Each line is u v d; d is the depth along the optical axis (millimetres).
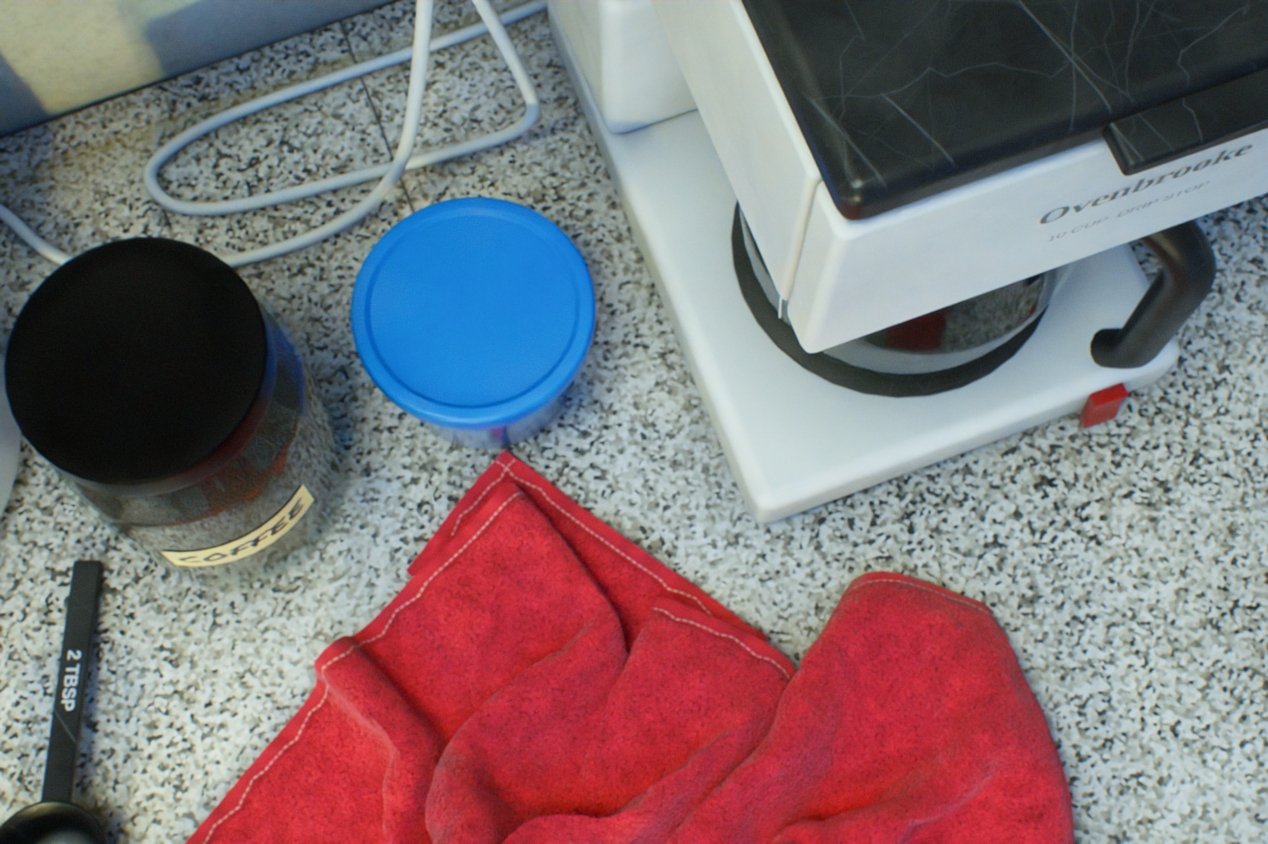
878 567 710
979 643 675
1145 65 408
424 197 761
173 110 775
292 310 745
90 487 577
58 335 582
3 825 651
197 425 572
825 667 669
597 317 744
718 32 462
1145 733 688
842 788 666
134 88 781
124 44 747
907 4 413
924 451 687
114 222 758
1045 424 728
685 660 671
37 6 699
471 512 713
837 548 712
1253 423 728
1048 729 670
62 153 769
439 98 776
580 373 736
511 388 657
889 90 406
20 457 725
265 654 699
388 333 664
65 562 711
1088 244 496
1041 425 728
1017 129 403
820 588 707
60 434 571
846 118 403
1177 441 726
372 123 772
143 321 584
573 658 663
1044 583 707
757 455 683
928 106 404
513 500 695
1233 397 732
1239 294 746
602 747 660
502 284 670
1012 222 452
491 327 665
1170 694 693
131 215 759
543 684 660
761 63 432
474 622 686
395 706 665
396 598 697
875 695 676
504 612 687
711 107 503
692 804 644
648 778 657
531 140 770
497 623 685
